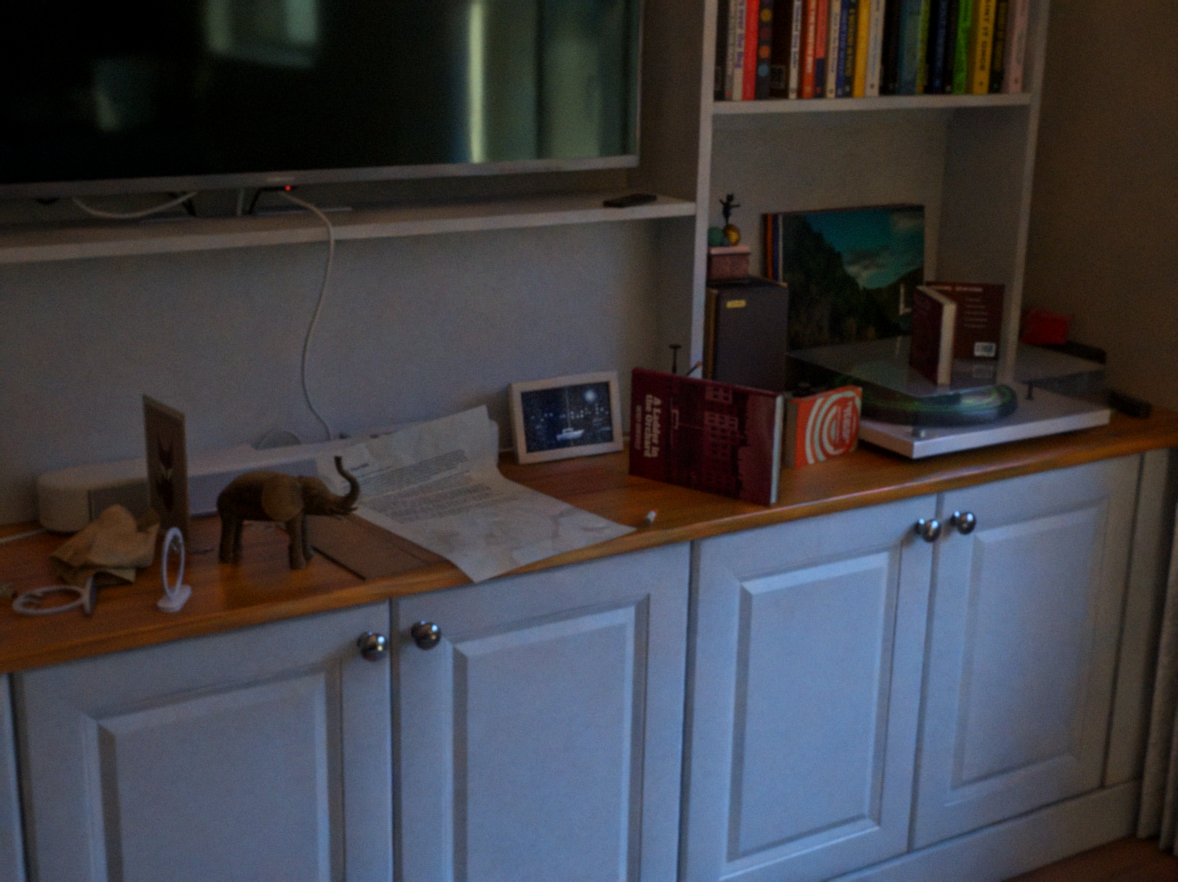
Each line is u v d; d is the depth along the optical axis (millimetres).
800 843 2476
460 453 2328
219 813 1932
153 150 2086
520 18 2311
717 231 2538
